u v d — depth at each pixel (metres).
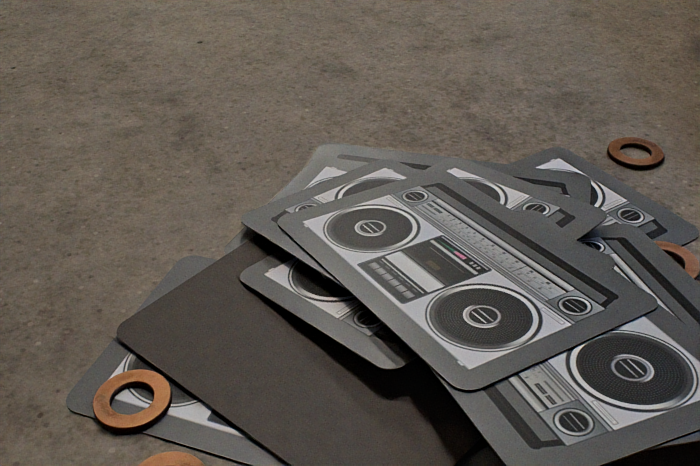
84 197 0.433
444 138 0.477
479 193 0.414
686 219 0.413
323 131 0.484
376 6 0.631
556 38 0.583
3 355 0.343
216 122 0.494
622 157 0.453
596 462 0.259
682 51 0.564
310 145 0.472
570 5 0.629
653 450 0.302
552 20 0.607
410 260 0.362
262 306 0.360
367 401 0.317
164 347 0.341
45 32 0.599
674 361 0.300
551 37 0.584
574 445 0.266
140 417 0.311
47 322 0.359
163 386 0.323
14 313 0.363
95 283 0.379
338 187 0.427
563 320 0.321
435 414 0.312
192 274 0.381
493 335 0.314
